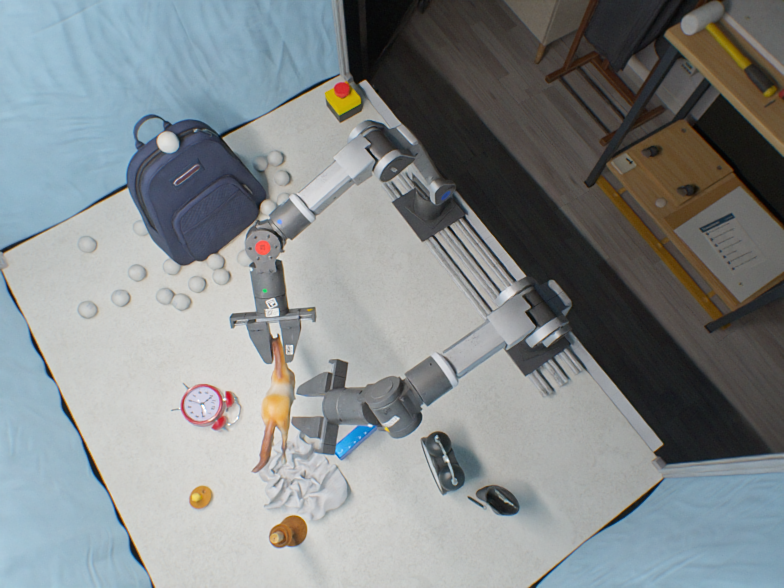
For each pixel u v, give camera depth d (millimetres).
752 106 1482
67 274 1292
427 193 1201
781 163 2050
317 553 1098
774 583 581
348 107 1403
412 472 1150
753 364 2064
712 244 2019
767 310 2136
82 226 1334
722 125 2187
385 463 1156
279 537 939
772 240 2027
